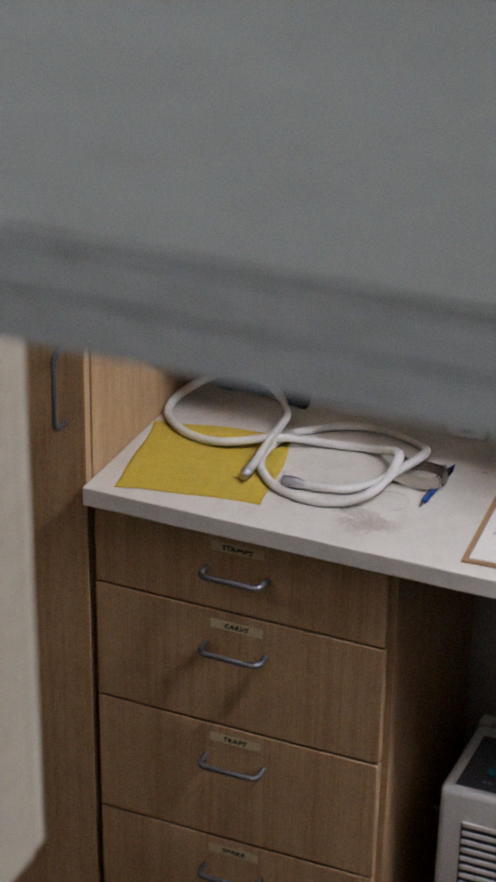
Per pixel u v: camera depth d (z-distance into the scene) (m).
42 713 3.468
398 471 3.209
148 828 3.481
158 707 3.371
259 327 0.878
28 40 0.876
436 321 0.844
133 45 0.858
